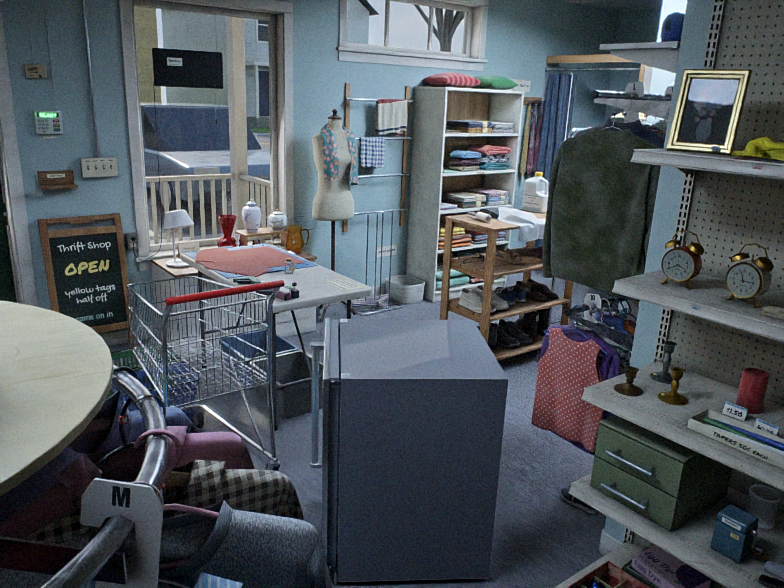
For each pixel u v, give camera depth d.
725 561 1.757
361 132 5.320
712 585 2.176
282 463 3.178
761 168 1.571
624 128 2.493
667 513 1.866
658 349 2.235
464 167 5.628
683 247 1.870
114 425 1.135
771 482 1.581
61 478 0.966
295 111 4.916
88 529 0.831
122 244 4.319
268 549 0.910
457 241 5.762
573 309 2.612
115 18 4.023
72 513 0.903
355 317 5.284
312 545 0.929
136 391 0.938
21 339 0.870
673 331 2.194
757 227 1.931
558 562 2.574
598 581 2.146
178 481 0.973
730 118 1.746
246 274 3.621
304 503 2.877
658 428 1.808
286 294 3.203
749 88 1.892
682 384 2.049
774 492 1.923
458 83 5.325
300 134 4.991
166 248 4.687
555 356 2.766
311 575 0.950
